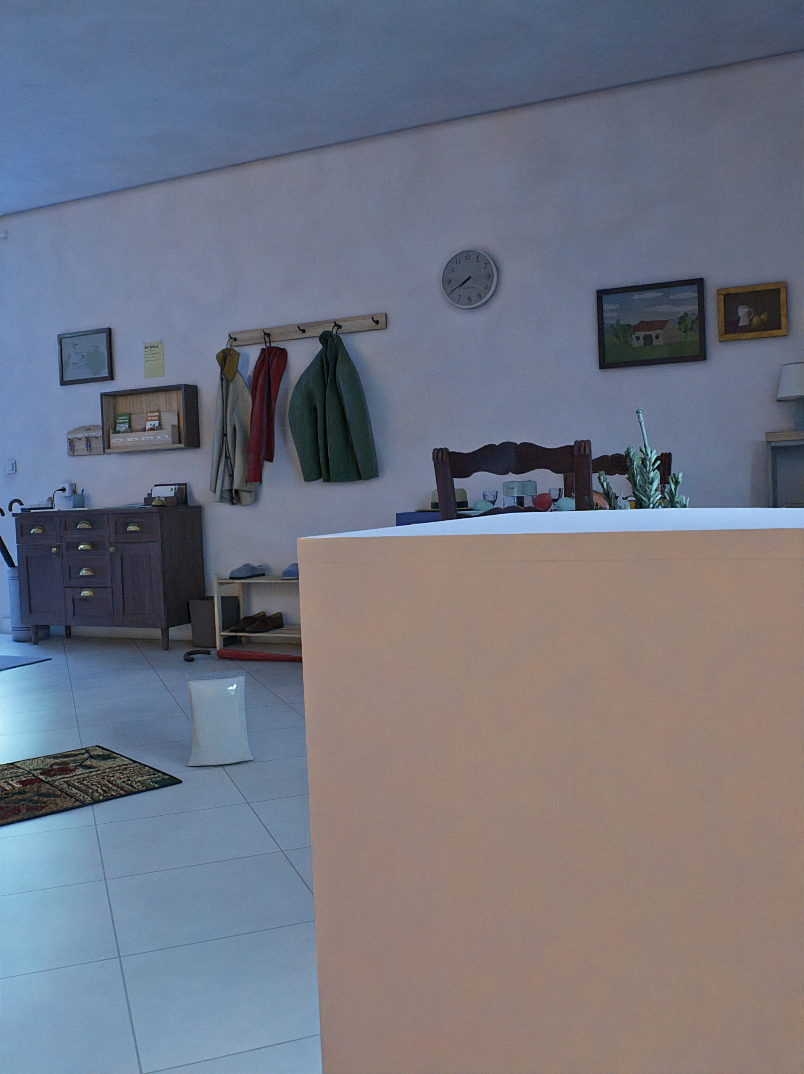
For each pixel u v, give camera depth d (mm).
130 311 5898
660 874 521
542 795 545
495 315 4949
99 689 4384
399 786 580
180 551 5540
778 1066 502
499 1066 564
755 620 495
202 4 3695
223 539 5710
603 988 537
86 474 6111
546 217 4812
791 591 487
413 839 578
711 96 4459
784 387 4164
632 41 4151
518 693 547
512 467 2753
